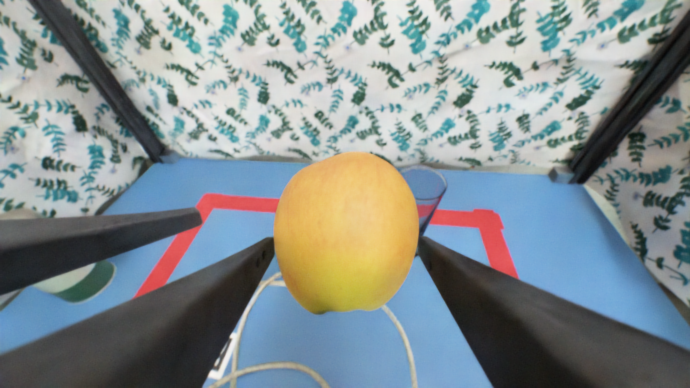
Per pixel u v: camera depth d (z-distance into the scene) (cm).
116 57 50.0
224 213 50.8
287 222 10.1
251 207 51.6
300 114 53.7
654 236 38.6
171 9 41.9
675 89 37.2
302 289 9.8
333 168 9.9
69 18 42.8
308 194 9.8
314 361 32.4
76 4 44.1
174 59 47.5
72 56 45.4
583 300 36.2
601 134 45.6
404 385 30.3
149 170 61.7
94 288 39.1
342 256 8.7
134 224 10.0
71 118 46.6
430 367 31.4
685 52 34.5
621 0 34.9
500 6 37.1
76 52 44.8
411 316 35.7
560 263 40.2
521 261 40.8
